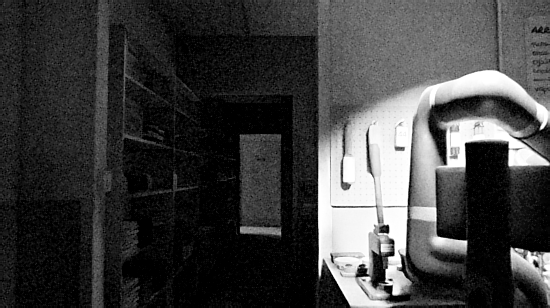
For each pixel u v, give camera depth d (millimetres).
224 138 6299
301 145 4201
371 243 1190
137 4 3043
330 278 1436
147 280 2350
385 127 1630
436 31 1666
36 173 1639
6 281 1566
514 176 745
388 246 1094
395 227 1631
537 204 711
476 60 1661
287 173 4310
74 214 1632
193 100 3906
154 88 2546
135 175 2497
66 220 1631
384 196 1619
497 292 719
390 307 1026
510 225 742
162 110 2937
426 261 899
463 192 826
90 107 1640
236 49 4242
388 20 1667
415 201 952
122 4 2745
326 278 1551
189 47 4243
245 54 4240
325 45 1652
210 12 3626
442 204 866
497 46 1663
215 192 6263
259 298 3849
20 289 1619
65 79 1655
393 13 1669
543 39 1662
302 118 4213
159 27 3625
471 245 758
